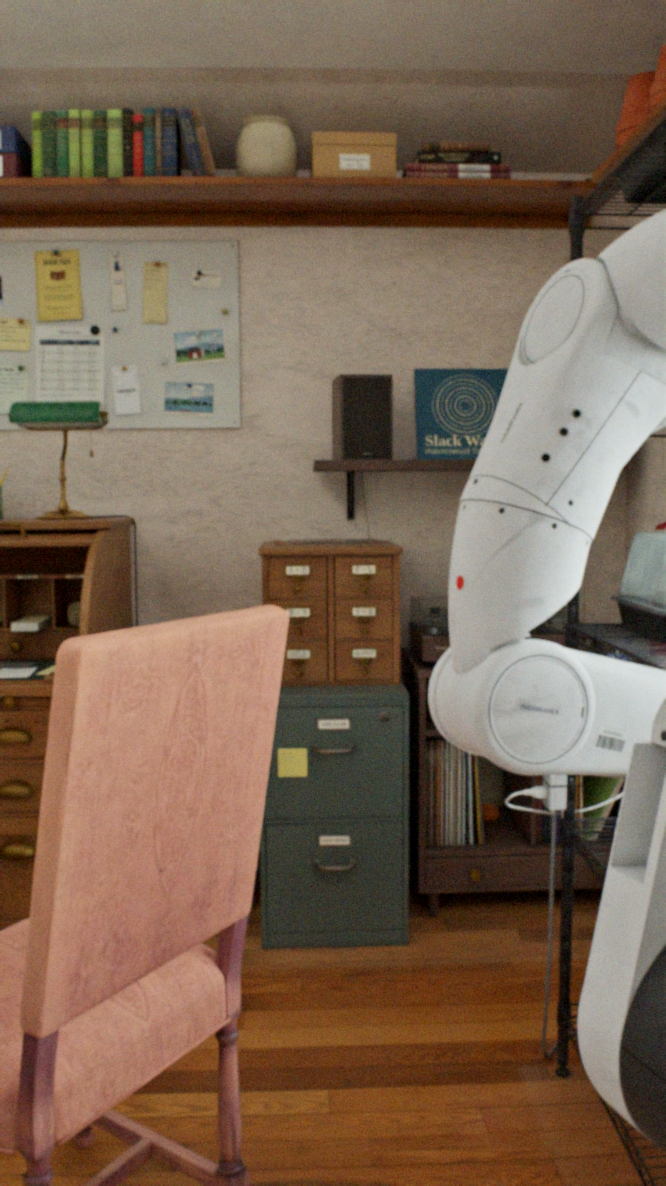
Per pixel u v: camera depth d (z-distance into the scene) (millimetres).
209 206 2976
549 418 643
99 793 1187
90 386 3080
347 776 2641
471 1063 2116
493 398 3115
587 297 649
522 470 642
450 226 3076
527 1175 1750
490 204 2973
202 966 1534
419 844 2813
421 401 3103
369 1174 1759
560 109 2916
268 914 2668
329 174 2788
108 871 1235
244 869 1521
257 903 2985
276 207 2995
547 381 650
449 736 702
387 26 2540
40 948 1171
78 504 3126
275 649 1458
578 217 1865
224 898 1490
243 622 1371
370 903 2677
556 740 640
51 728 1133
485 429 3092
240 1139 1602
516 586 636
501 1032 2240
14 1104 1227
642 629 1804
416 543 3184
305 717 2622
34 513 3123
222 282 3070
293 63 2761
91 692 1136
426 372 3124
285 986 2468
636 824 569
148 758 1256
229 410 3107
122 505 3132
